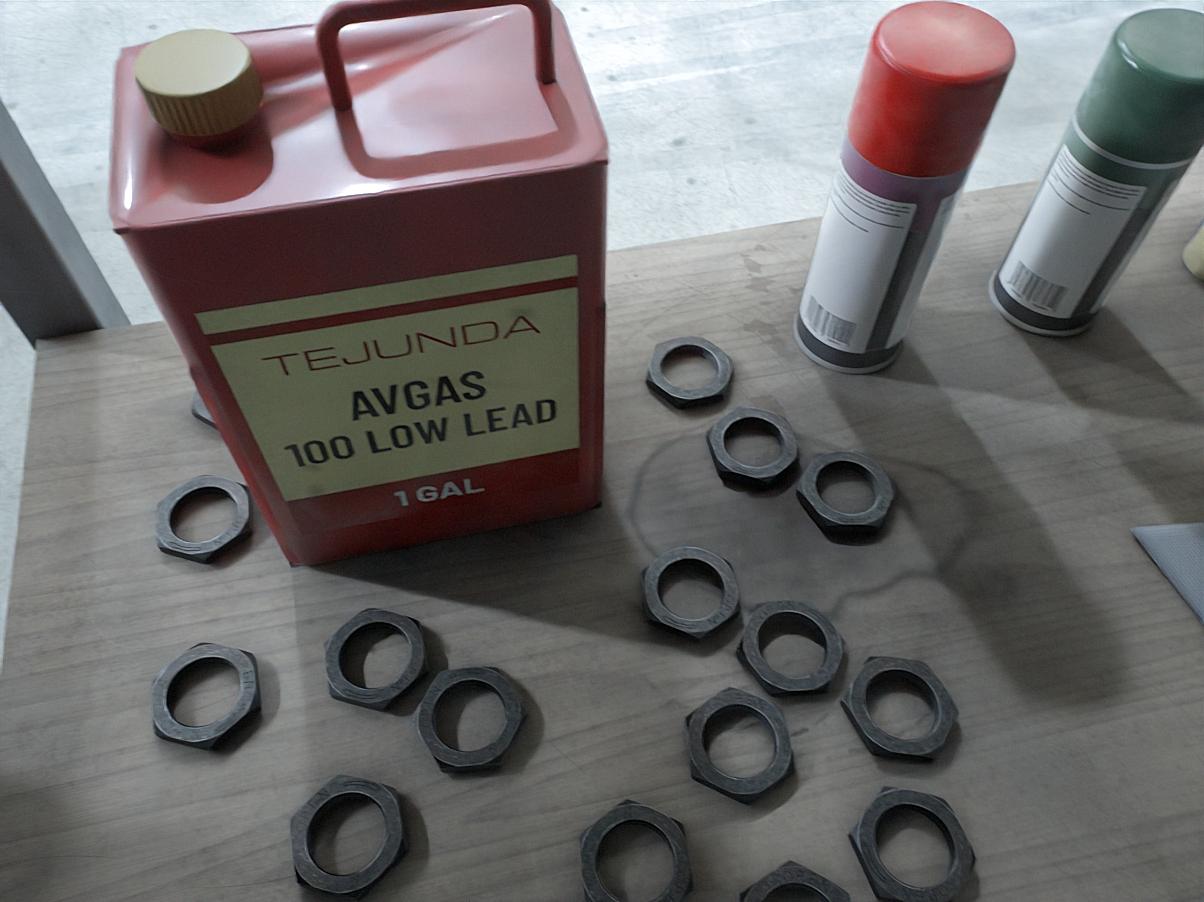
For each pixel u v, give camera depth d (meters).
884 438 0.567
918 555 0.525
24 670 0.486
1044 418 0.576
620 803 0.444
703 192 1.010
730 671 0.487
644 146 1.049
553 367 0.427
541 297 0.390
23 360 0.879
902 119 0.452
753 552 0.525
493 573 0.517
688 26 1.171
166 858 0.438
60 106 1.077
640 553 0.524
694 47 1.148
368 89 0.366
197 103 0.329
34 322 0.598
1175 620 0.505
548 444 0.473
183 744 0.466
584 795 0.453
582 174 0.346
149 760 0.462
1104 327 0.615
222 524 0.533
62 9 1.177
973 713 0.476
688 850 0.440
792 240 0.658
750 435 0.568
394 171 0.341
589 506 0.532
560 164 0.344
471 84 0.368
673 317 0.619
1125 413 0.578
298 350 0.384
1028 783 0.458
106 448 0.560
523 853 0.439
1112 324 0.617
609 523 0.534
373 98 0.363
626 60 1.134
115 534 0.529
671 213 0.992
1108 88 0.495
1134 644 0.497
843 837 0.444
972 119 0.450
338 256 0.351
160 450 0.559
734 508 0.540
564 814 0.449
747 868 0.436
